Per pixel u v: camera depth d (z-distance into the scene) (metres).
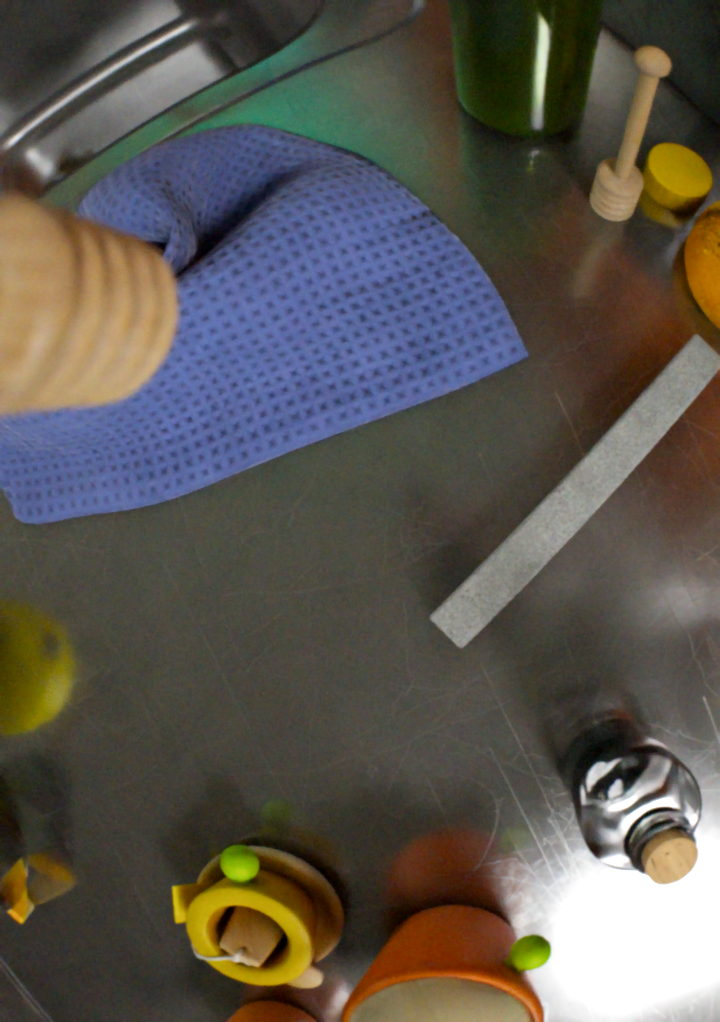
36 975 0.273
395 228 0.250
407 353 0.255
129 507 0.268
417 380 0.255
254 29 0.566
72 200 0.290
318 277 0.243
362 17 0.275
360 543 0.258
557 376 0.250
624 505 0.245
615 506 0.246
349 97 0.268
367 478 0.258
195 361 0.248
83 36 0.536
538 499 0.250
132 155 0.287
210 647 0.264
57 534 0.276
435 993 0.174
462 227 0.258
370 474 0.258
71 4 0.464
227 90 0.282
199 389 0.258
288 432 0.260
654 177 0.233
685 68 0.221
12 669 0.277
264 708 0.260
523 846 0.244
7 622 0.279
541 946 0.184
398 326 0.255
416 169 0.262
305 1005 0.252
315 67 0.272
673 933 0.231
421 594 0.254
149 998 0.263
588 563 0.246
